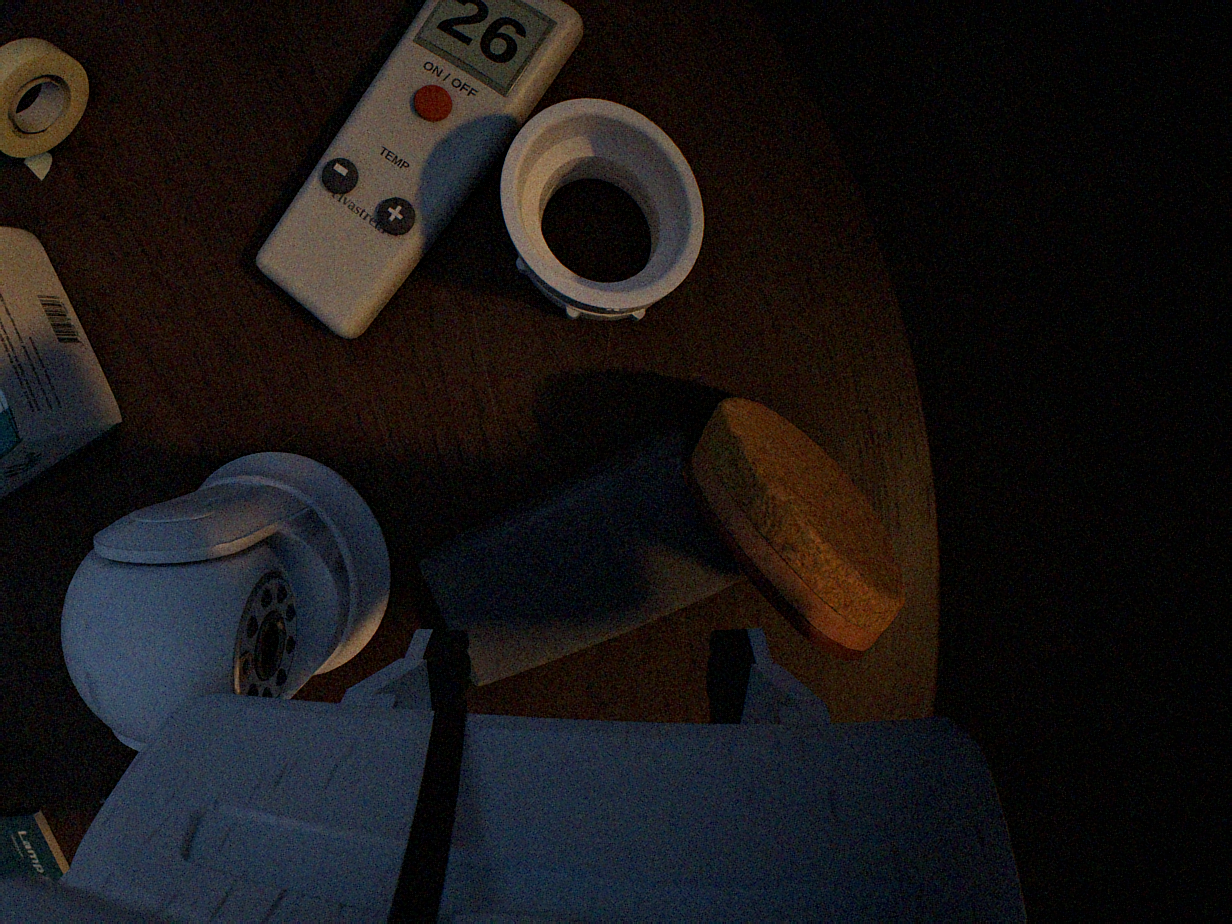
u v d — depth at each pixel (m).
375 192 0.173
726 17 0.063
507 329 0.171
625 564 0.145
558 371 0.163
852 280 0.069
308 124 0.193
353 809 0.106
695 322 0.123
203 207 0.236
